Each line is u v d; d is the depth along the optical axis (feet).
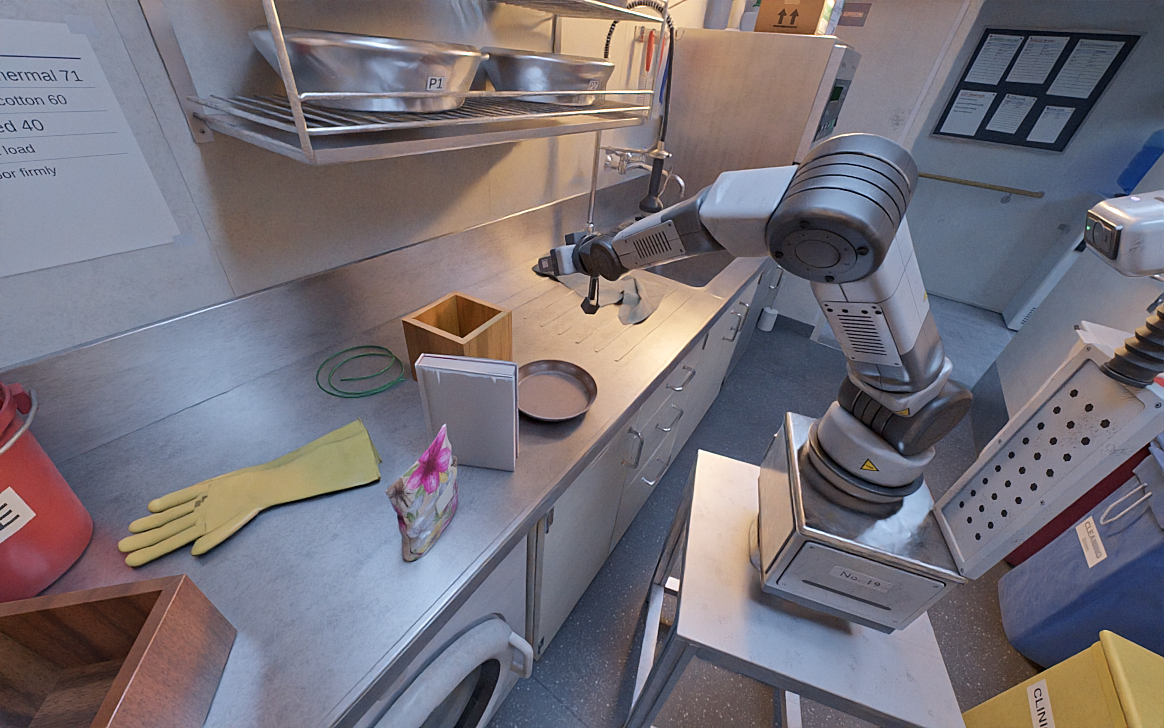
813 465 2.213
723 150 5.370
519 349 3.113
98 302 1.954
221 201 2.180
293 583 1.681
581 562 3.612
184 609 1.277
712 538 2.692
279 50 1.363
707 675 4.066
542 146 3.987
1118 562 3.053
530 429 2.468
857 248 1.141
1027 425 1.654
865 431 1.987
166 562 1.705
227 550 1.764
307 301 2.697
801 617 2.344
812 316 9.237
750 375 8.135
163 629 1.191
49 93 1.619
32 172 1.658
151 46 1.785
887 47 6.769
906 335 1.425
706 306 3.920
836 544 1.886
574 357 3.089
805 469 2.190
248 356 2.535
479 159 3.438
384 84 1.820
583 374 2.832
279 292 2.538
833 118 5.449
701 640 2.208
